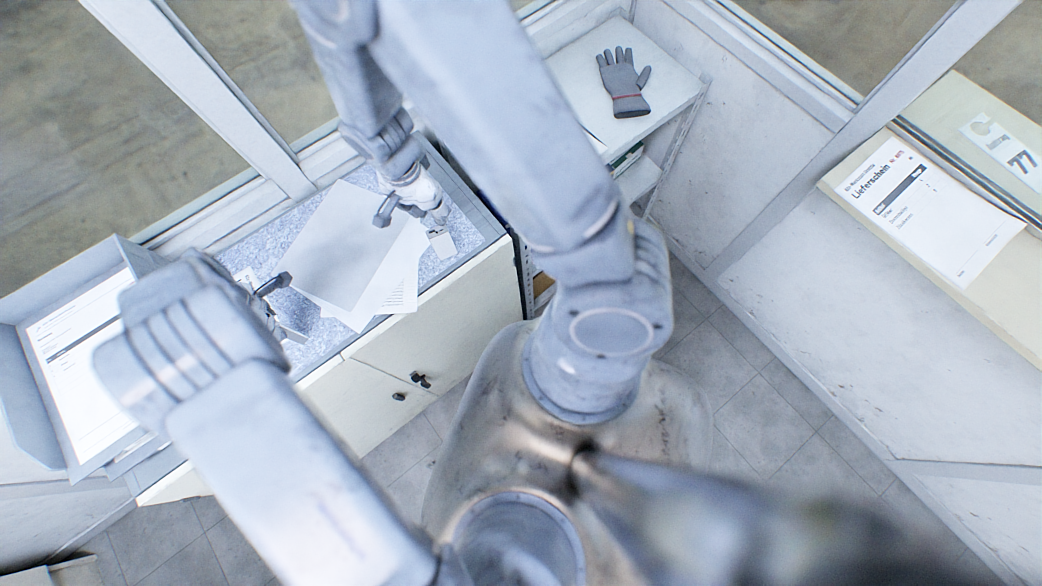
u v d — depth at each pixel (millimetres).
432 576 295
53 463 676
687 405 543
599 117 1109
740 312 1802
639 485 176
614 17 1229
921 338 1179
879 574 65
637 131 1091
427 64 248
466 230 973
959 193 873
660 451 517
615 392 469
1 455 1037
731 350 1797
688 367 1776
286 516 281
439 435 1705
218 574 1557
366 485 304
